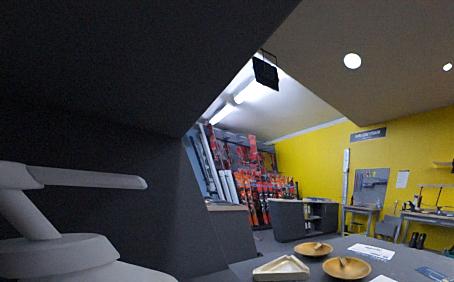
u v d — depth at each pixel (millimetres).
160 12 54
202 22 56
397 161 2737
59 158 152
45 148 146
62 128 148
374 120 2647
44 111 140
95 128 160
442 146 2278
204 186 5133
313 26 1237
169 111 129
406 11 1090
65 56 77
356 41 1329
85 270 83
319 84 1886
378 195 3165
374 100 2108
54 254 73
